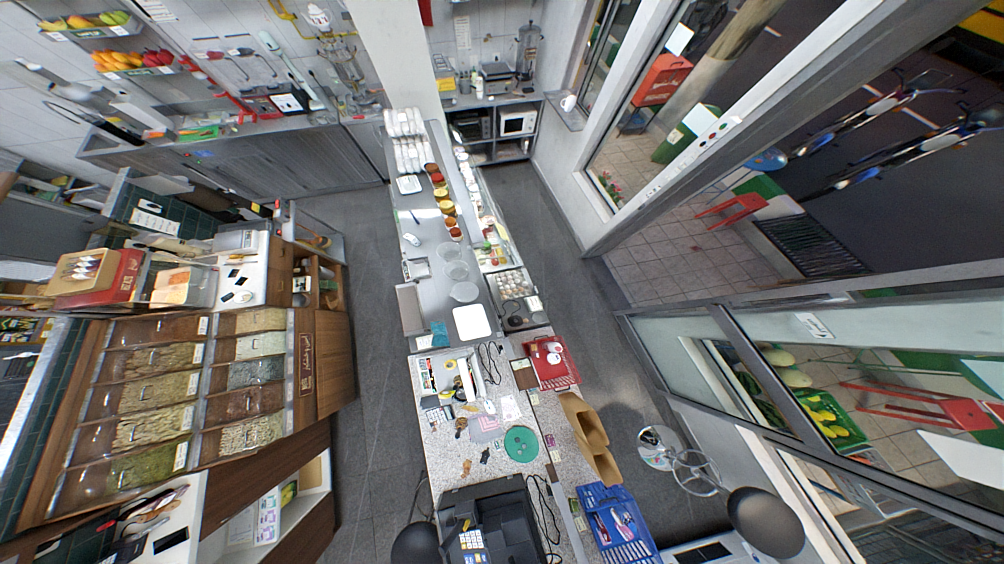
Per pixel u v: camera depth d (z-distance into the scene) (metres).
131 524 0.926
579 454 1.167
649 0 1.043
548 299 2.210
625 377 1.930
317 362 1.552
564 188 2.352
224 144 1.912
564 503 0.846
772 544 1.019
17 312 0.860
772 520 1.050
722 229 2.518
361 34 0.985
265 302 1.337
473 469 0.990
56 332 0.946
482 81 2.009
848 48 0.590
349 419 1.821
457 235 0.994
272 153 2.093
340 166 2.400
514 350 1.371
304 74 1.884
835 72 0.649
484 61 2.047
